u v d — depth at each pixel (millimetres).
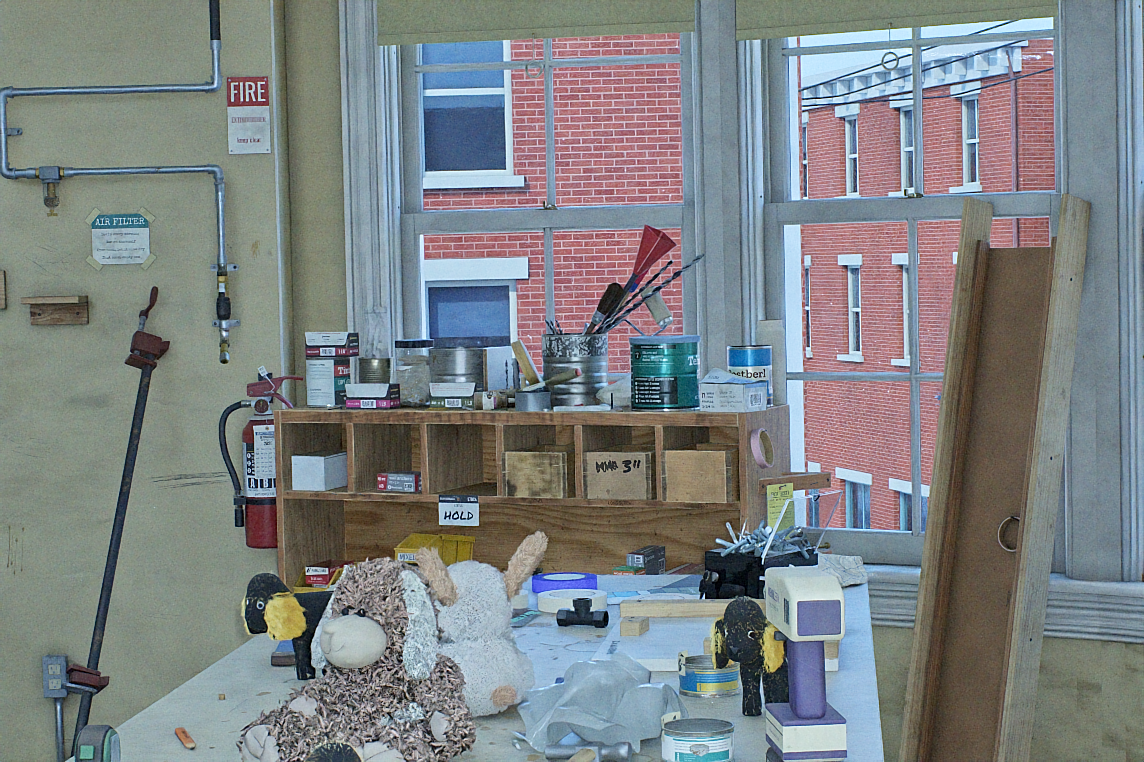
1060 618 5587
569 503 5243
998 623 5455
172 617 6019
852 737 2834
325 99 6207
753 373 5206
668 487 5097
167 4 5932
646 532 5493
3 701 6026
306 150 6227
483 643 2999
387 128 6178
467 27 6073
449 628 3006
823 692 2497
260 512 5891
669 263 5277
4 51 5935
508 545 5646
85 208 5959
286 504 5571
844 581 4107
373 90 6154
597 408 5250
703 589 3847
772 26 5856
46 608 6014
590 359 5372
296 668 3310
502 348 5567
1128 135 5432
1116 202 5439
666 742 2695
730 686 3118
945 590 5557
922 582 5525
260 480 5885
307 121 6221
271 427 5883
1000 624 5450
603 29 5994
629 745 2720
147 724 3016
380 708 2655
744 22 5895
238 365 5984
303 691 2729
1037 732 5646
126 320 5975
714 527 5421
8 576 6009
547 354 5397
